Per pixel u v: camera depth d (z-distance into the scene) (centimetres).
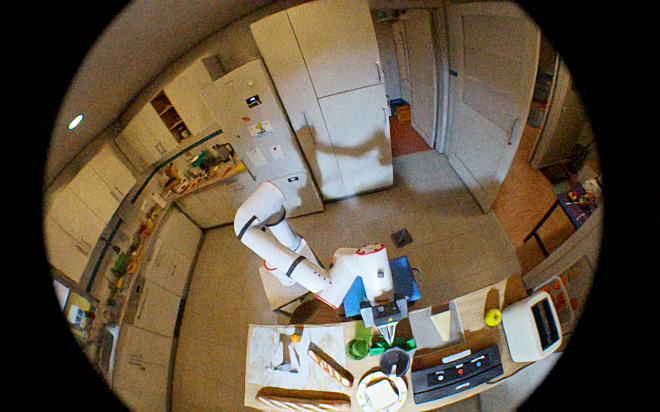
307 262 54.2
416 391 41.3
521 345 31.9
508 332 41.3
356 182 218.5
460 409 65.4
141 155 188.3
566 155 139.5
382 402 43.7
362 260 45.0
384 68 304.6
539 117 199.0
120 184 155.1
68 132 53.0
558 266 65.7
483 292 59.5
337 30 102.1
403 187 230.4
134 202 196.1
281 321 163.8
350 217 224.8
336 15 93.0
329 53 116.2
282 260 54.2
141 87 133.3
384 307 40.2
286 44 109.0
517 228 140.6
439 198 202.6
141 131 162.7
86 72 30.9
